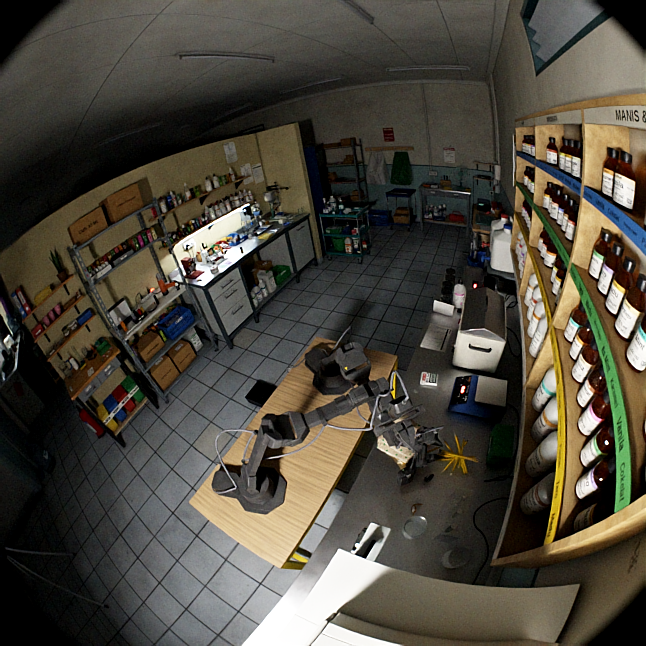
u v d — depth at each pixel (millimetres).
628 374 205
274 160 3500
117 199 1692
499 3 473
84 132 1559
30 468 1387
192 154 2582
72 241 1550
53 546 829
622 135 189
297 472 956
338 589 254
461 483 789
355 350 940
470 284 1743
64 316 1692
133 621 577
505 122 1972
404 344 2669
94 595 619
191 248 2854
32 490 1205
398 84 3642
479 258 2473
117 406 2002
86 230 1511
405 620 191
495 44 1165
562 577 175
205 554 1259
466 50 1575
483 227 2524
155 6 393
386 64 2520
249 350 2953
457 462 860
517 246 1341
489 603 172
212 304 2659
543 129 598
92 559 942
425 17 1000
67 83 555
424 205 4992
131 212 1861
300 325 3166
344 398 758
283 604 516
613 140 215
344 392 1236
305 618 214
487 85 2852
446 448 919
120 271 2208
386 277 3712
